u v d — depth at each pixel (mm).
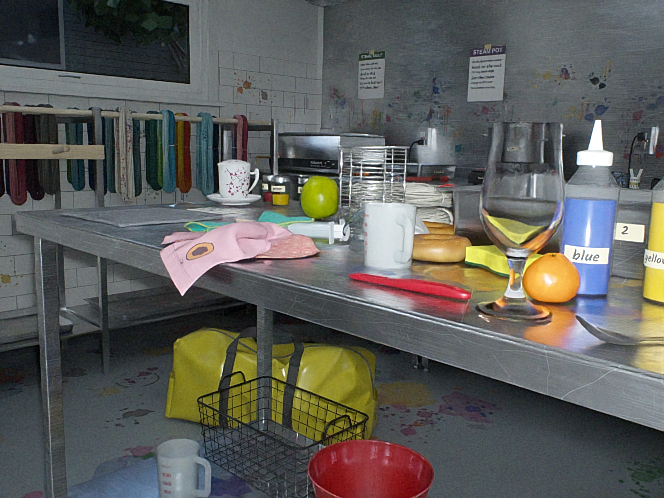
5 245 3019
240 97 3861
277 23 3992
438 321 624
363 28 3945
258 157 3692
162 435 2317
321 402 2181
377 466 1548
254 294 827
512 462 2183
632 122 2878
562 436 2391
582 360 522
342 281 777
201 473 1672
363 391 2235
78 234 1197
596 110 2986
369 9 3896
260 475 1669
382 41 3849
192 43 3622
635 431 2451
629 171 2750
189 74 3648
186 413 2390
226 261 878
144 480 1631
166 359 3124
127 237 1085
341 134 3432
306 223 1125
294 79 4145
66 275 3248
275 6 3963
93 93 3155
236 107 3851
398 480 1520
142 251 1028
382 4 3821
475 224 980
